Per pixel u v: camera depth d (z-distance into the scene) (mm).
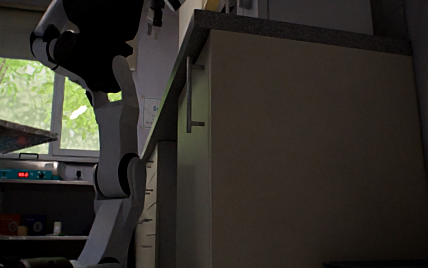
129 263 3575
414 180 965
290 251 845
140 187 1421
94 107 1476
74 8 1390
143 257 2432
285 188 871
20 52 3676
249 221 834
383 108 984
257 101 895
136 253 3101
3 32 3671
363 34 1013
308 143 908
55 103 3767
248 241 825
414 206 950
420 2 1027
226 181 839
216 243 807
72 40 1263
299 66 943
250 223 834
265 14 996
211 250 803
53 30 1515
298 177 885
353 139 942
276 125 896
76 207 3552
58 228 3092
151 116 3899
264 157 873
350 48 994
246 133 873
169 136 1861
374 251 898
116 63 1384
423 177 974
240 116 877
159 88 3979
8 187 3222
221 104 871
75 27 3864
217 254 803
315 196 886
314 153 907
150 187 2181
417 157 981
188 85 926
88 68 1318
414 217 944
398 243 918
